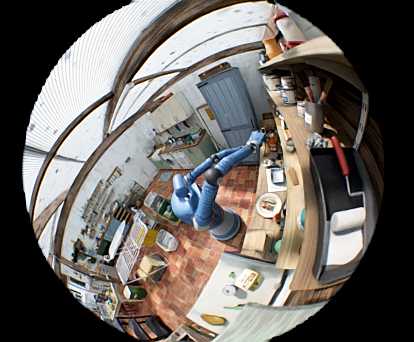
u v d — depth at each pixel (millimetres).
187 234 1882
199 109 2147
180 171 3625
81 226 1466
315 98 163
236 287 404
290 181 450
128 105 1149
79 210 1569
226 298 376
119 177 3117
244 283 398
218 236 1392
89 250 1337
